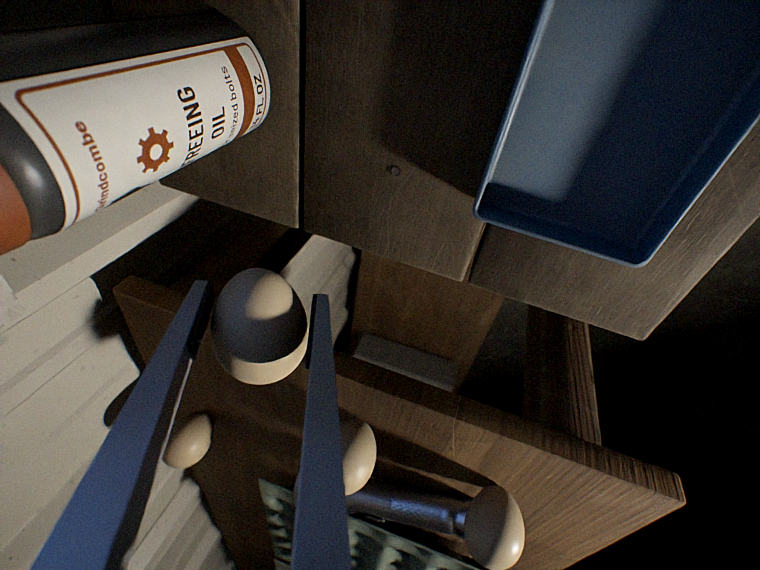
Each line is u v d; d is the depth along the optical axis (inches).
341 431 10.98
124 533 4.22
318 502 4.65
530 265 9.99
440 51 7.67
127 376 15.02
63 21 9.13
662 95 6.90
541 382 13.46
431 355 44.97
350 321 54.61
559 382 13.47
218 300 6.36
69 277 10.71
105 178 5.76
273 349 6.29
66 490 13.84
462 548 15.94
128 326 14.43
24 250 9.98
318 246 31.90
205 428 14.55
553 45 6.95
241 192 11.50
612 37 6.63
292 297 6.59
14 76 4.75
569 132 7.73
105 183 5.81
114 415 15.21
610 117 7.36
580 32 6.72
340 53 8.28
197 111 7.07
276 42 8.54
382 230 10.77
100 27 6.19
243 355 6.20
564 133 7.77
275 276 6.51
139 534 19.71
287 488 15.88
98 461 4.42
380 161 9.53
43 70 5.03
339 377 10.97
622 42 6.63
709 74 6.53
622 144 7.57
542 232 8.57
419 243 10.65
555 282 10.07
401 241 10.80
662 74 6.72
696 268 8.70
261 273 6.36
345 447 10.52
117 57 5.90
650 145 7.43
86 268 11.13
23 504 12.52
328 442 5.17
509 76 7.57
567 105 7.46
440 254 10.66
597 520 11.39
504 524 10.40
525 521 12.81
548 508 11.83
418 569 16.32
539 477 10.93
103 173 5.69
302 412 12.93
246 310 6.07
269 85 8.98
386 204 10.22
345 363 11.25
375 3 7.51
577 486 10.63
